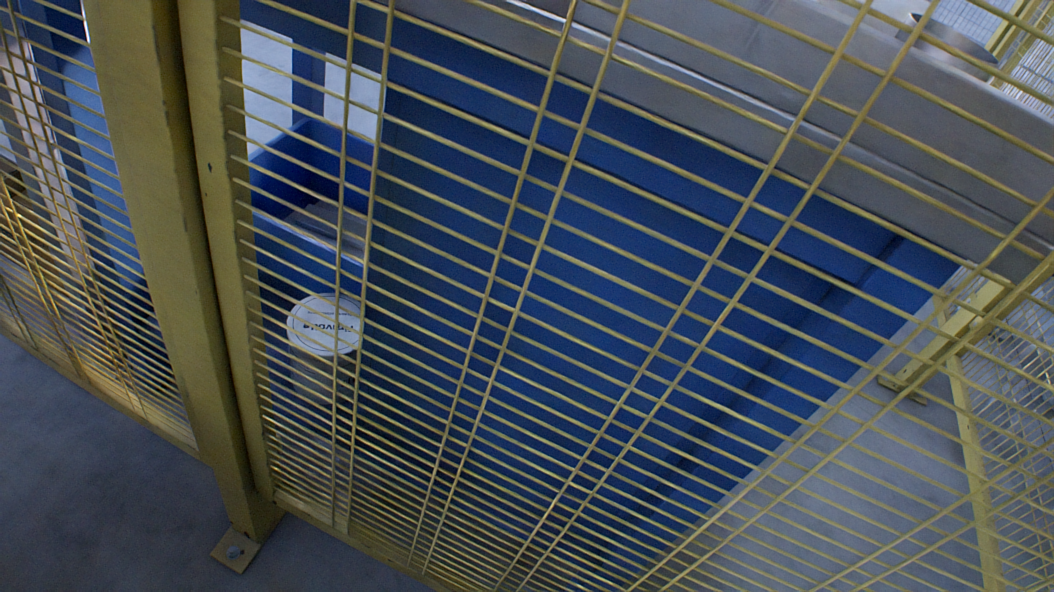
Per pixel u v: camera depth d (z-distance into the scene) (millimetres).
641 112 278
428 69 443
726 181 413
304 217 1108
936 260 378
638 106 403
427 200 558
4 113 656
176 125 383
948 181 327
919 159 326
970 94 295
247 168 423
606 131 423
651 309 542
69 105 617
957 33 431
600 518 793
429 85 451
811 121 338
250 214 453
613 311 560
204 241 469
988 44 1745
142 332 897
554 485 782
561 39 266
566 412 678
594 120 421
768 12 311
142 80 358
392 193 569
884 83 228
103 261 798
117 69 361
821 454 370
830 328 442
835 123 333
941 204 251
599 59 362
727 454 402
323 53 1061
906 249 382
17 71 625
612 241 511
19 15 390
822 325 452
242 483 747
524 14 361
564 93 416
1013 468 317
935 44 214
